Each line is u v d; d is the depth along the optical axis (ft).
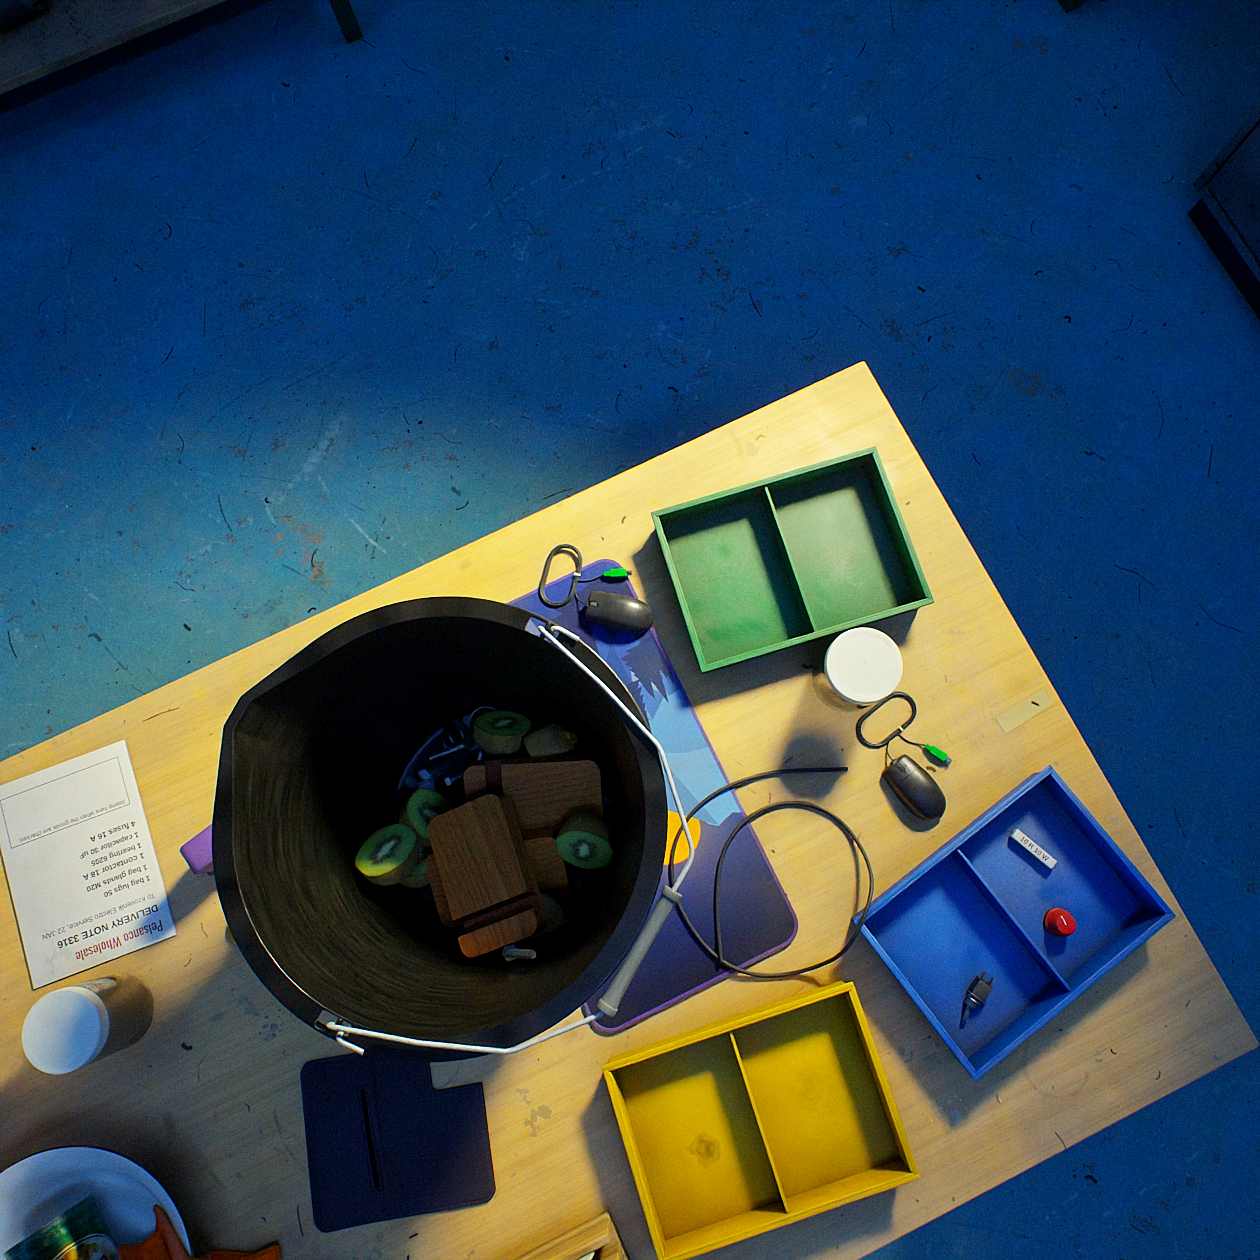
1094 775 2.999
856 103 6.639
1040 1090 2.823
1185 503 6.016
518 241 6.491
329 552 6.088
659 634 3.121
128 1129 2.863
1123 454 6.089
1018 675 3.066
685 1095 2.832
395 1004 2.213
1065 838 2.950
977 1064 2.752
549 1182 2.806
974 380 6.213
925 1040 2.858
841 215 6.471
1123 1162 5.283
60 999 2.650
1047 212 6.438
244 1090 2.877
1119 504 6.025
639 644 3.101
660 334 6.330
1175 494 6.029
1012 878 2.931
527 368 6.305
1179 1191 5.248
